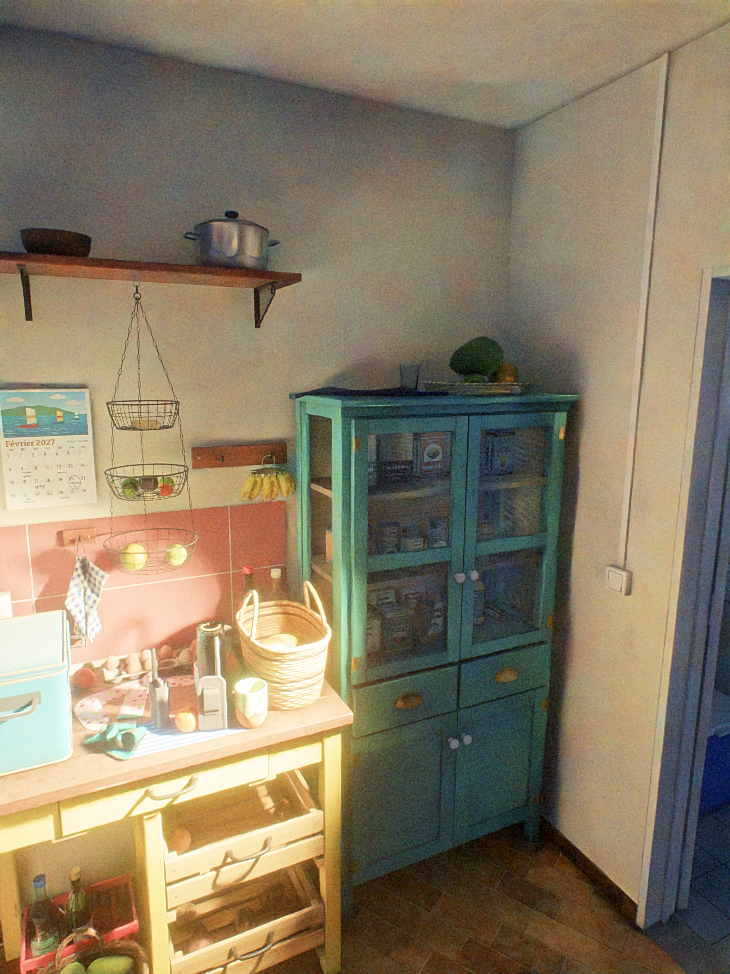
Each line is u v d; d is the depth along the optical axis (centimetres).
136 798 152.6
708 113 164.4
